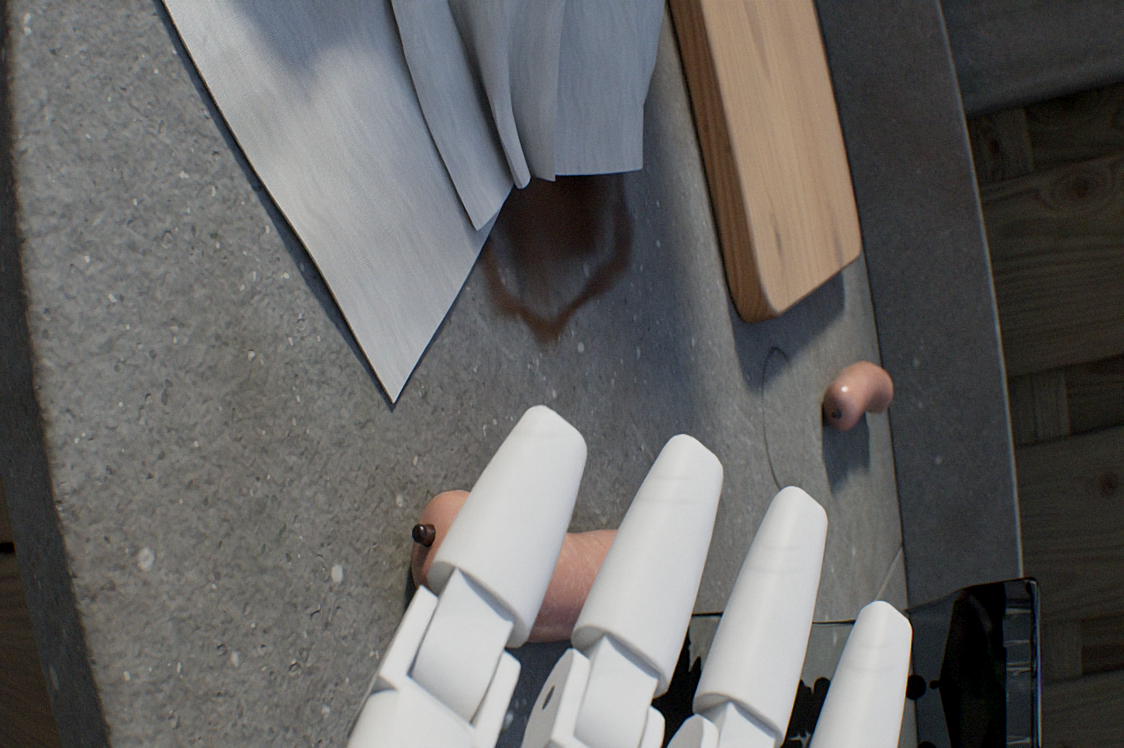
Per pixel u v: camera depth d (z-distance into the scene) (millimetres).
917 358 612
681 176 356
